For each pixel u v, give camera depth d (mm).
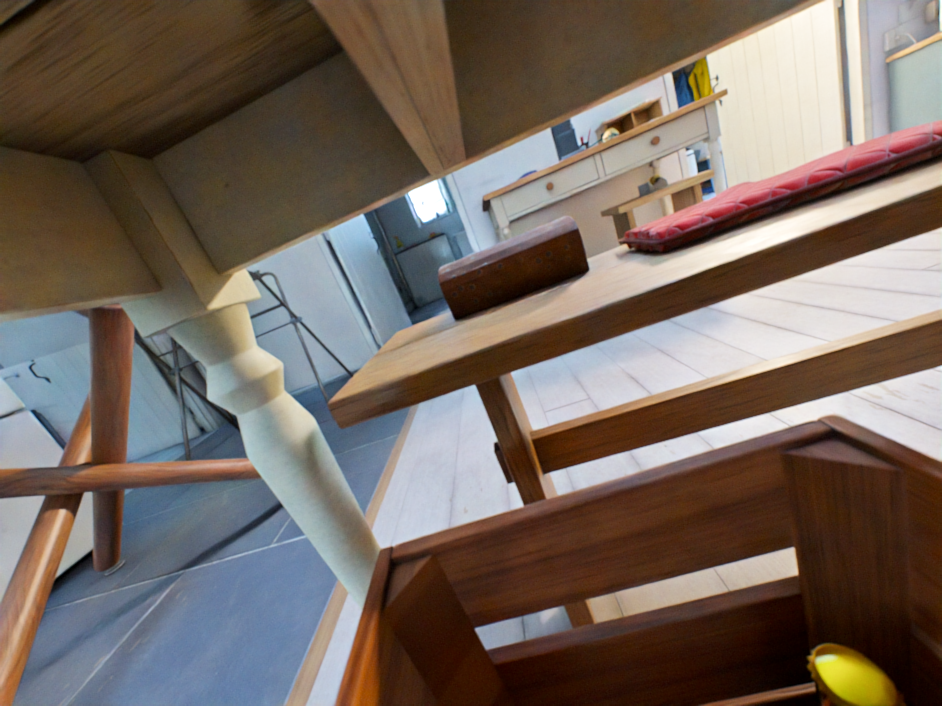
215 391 312
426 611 219
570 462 470
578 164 1479
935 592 168
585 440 458
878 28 1705
